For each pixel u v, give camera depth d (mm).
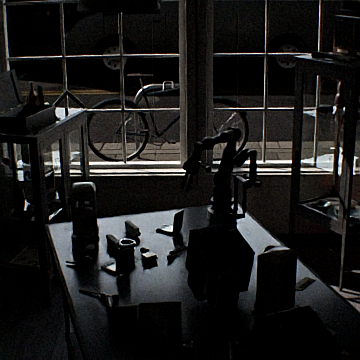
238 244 2566
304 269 2877
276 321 1967
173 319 2430
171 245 3141
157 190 5068
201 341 2316
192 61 4743
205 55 4728
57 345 3897
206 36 4704
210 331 2412
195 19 4668
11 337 3976
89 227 3197
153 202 5098
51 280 4701
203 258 2465
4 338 3964
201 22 4656
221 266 2484
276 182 5019
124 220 3444
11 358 3759
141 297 2663
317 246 5185
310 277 2804
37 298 4448
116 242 3064
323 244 5179
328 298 2626
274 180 5014
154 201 5096
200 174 5003
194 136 4914
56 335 4003
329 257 4999
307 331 1931
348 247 5162
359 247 5157
